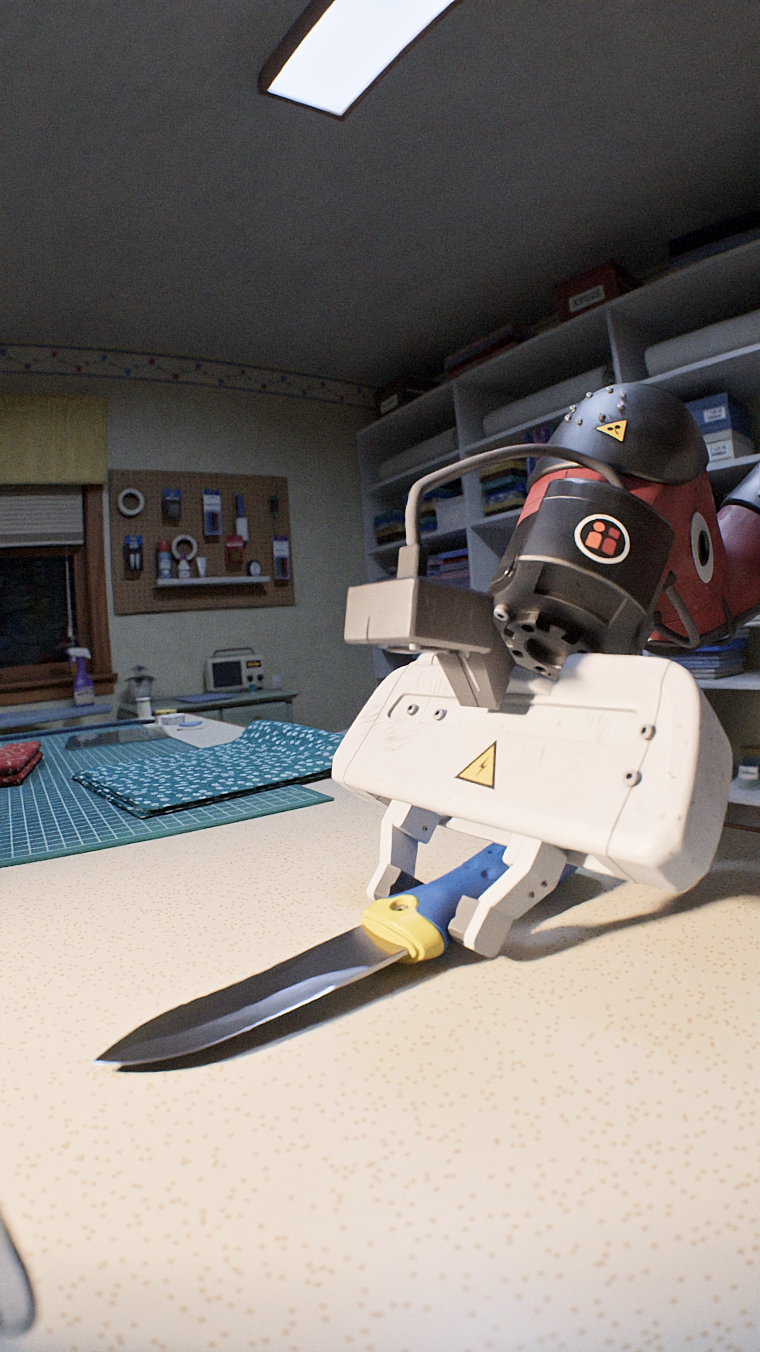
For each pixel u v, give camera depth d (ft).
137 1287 0.283
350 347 8.857
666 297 5.488
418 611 0.687
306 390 9.582
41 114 3.302
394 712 1.053
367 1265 0.316
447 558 8.779
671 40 2.869
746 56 2.825
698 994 0.601
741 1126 0.392
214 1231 0.345
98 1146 0.426
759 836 1.044
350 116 4.036
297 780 1.828
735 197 4.822
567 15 2.800
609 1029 0.570
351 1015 0.649
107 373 7.735
